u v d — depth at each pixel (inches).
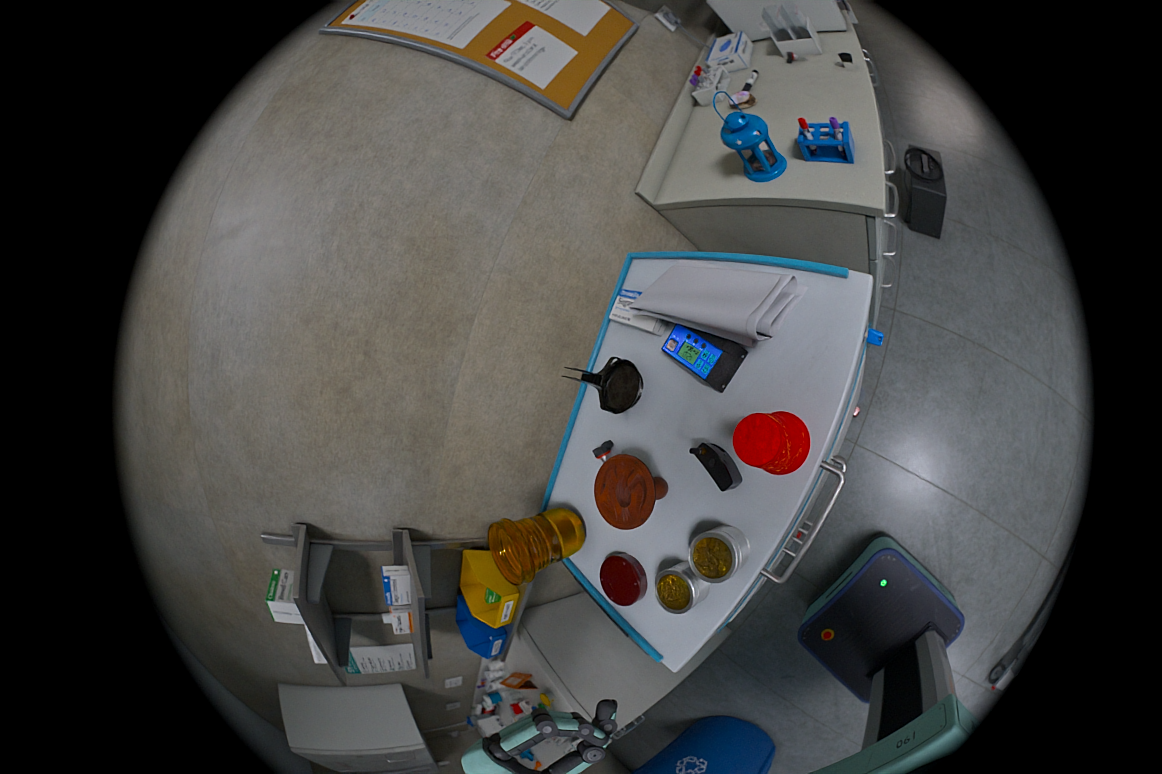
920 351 27.54
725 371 15.07
